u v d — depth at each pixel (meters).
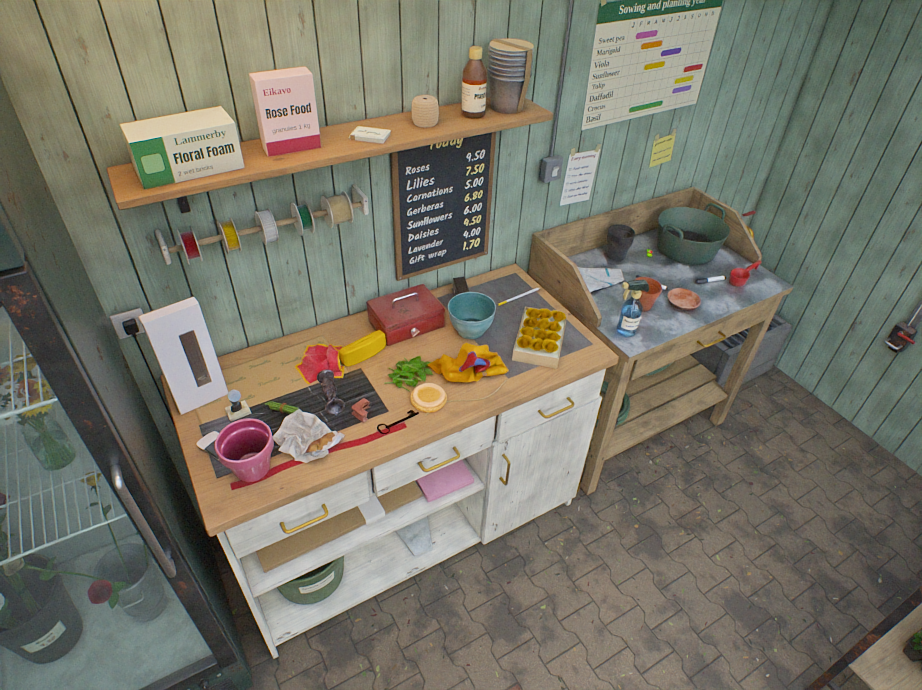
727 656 2.184
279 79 1.436
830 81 2.604
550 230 2.403
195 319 1.632
